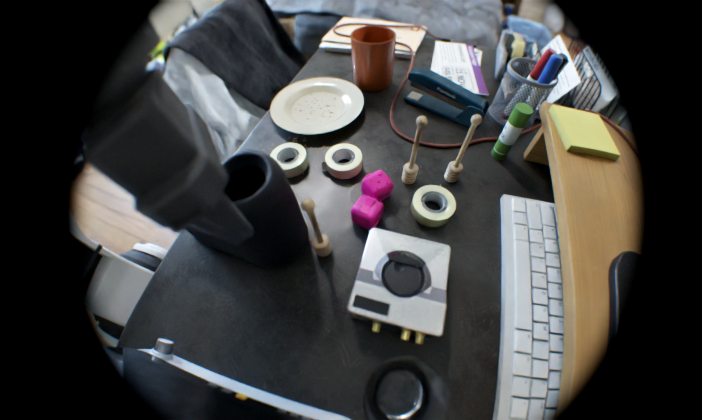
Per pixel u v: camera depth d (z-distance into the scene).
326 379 0.239
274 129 0.434
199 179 0.137
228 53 0.627
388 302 0.238
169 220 0.137
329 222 0.333
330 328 0.265
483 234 0.316
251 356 0.251
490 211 0.333
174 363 0.224
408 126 0.426
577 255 0.201
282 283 0.292
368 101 0.466
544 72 0.322
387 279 0.252
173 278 0.297
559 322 0.237
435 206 0.340
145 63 0.117
